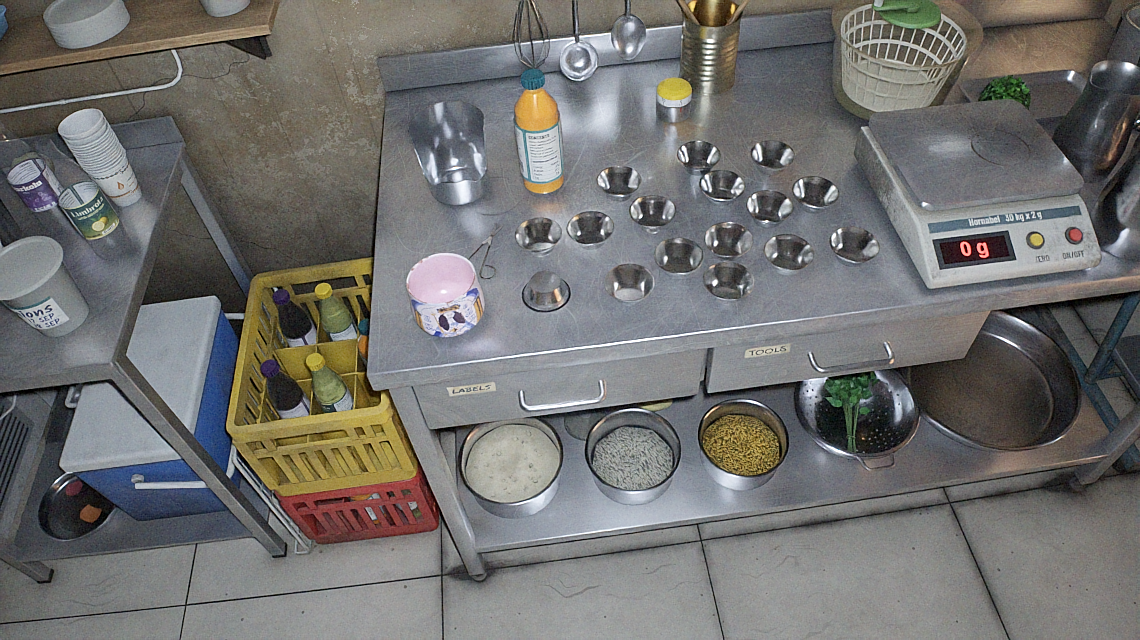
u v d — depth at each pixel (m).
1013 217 1.088
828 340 1.134
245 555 1.793
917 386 1.757
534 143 1.170
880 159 1.179
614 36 1.311
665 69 1.478
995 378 1.757
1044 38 1.488
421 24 1.404
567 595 1.694
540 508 1.607
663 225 1.168
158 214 1.375
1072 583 1.633
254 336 1.566
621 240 1.191
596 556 1.748
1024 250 1.076
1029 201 1.102
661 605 1.668
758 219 1.165
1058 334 1.975
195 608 1.716
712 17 1.402
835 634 1.605
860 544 1.726
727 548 1.741
